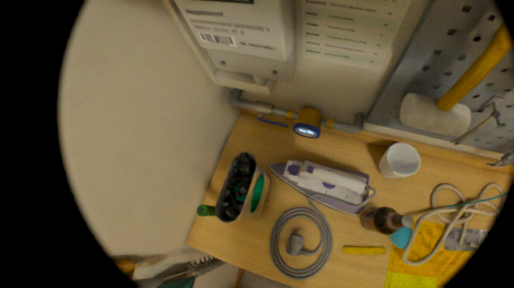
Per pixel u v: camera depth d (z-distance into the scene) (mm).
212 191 591
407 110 319
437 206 524
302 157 622
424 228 501
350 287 454
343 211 526
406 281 444
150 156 364
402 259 447
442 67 293
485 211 484
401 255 476
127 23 264
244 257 504
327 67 404
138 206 350
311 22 319
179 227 493
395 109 429
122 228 315
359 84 421
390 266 467
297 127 501
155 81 342
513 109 306
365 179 508
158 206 406
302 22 324
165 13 326
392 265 468
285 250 507
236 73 485
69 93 203
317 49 367
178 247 500
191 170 506
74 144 219
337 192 498
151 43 315
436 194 531
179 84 403
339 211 540
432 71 307
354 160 607
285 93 541
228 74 486
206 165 573
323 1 281
